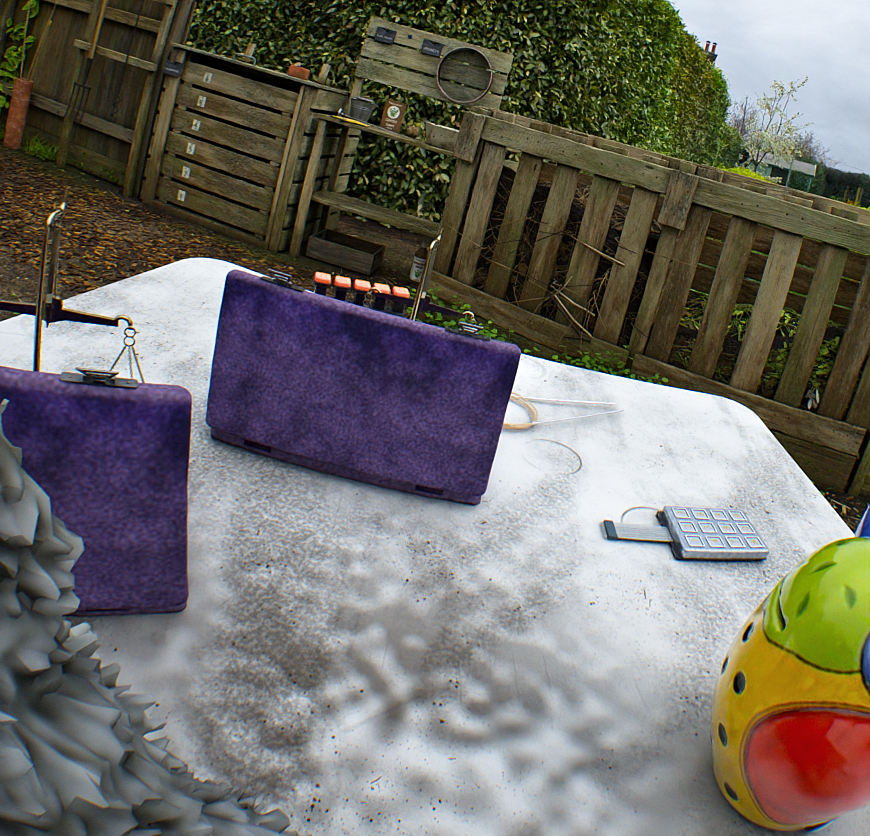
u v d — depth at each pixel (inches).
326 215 126.66
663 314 83.85
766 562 13.52
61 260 66.33
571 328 88.25
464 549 11.61
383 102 164.71
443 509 12.94
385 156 165.01
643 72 258.58
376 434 12.65
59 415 5.48
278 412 12.15
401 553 10.79
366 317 12.69
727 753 5.73
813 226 76.89
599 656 9.13
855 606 5.83
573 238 91.32
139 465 6.24
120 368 13.00
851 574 6.38
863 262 102.07
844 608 5.88
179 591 6.51
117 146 111.29
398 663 7.68
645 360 83.12
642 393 24.98
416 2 170.19
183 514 6.66
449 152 113.38
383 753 5.74
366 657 7.59
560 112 201.01
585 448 18.47
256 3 176.07
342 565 9.75
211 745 4.70
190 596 7.25
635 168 87.06
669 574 12.39
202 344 16.49
